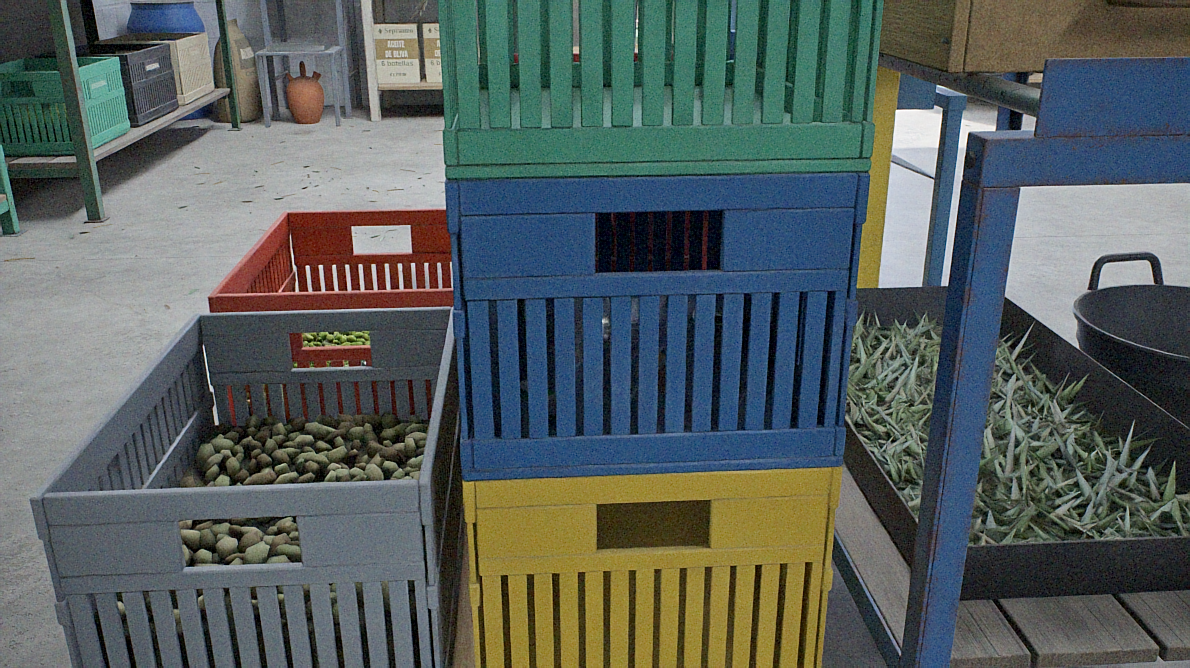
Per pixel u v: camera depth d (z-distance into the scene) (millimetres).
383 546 964
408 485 943
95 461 1040
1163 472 1372
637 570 996
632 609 1208
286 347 1401
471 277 874
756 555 997
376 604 989
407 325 1401
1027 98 877
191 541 1130
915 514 1257
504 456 937
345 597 984
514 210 855
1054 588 1116
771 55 827
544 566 985
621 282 884
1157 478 1356
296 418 1413
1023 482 1282
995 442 1433
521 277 878
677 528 1375
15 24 4498
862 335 1809
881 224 2096
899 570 1175
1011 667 1040
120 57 4037
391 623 1017
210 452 1308
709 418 940
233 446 1330
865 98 852
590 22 808
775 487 970
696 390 929
